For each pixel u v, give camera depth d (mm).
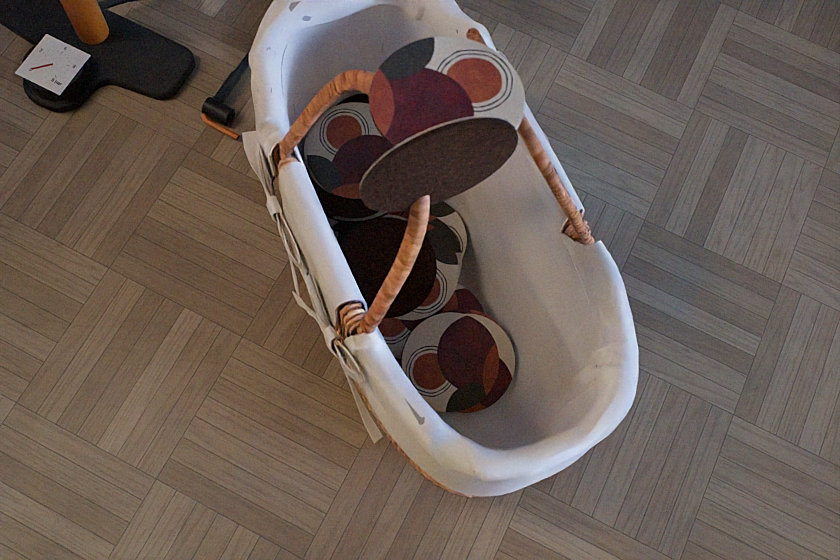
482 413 804
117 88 934
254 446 807
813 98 976
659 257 896
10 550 764
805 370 861
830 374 861
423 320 785
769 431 837
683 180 930
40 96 906
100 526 775
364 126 800
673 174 932
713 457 825
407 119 496
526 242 717
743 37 1001
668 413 838
